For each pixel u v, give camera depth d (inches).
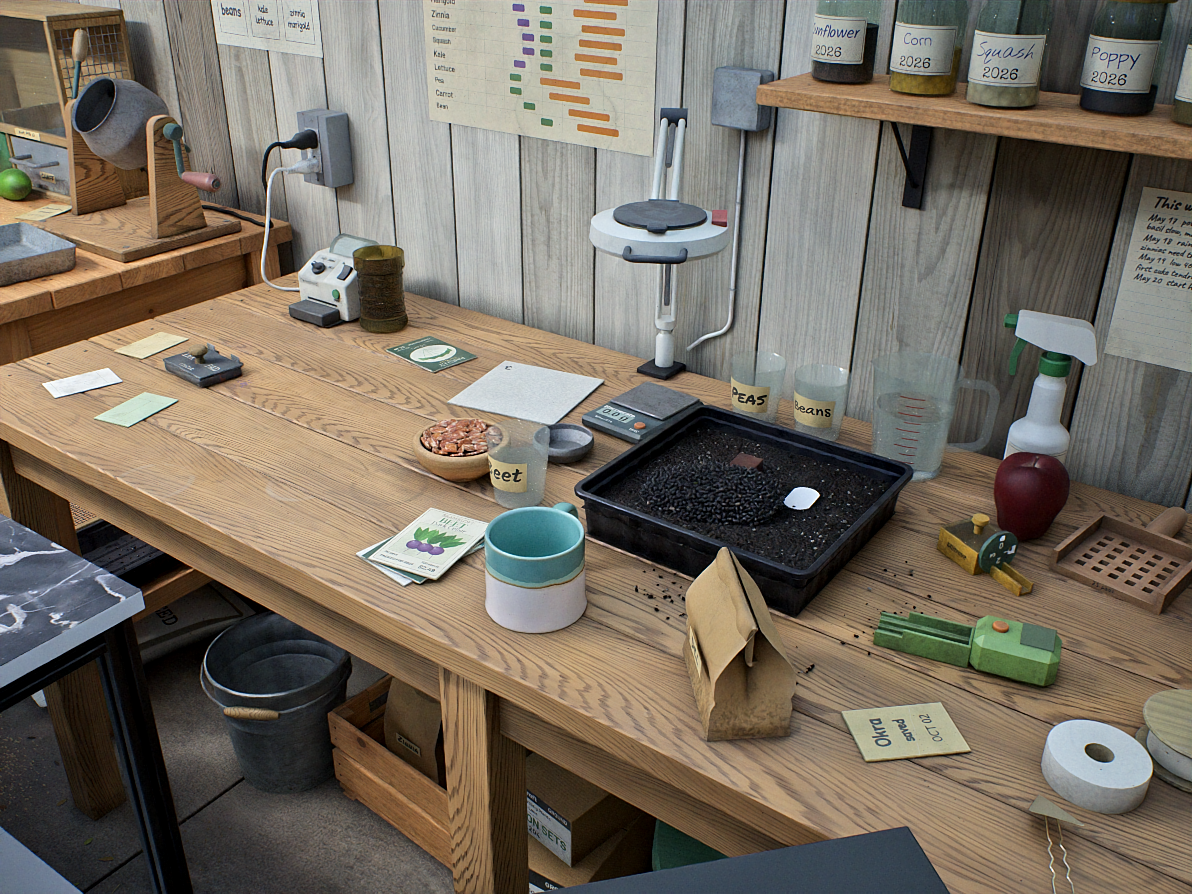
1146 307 47.51
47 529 63.57
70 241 72.58
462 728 42.69
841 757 34.93
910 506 49.10
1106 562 44.62
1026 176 48.50
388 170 71.92
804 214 55.49
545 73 61.65
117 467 51.55
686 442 50.99
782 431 50.55
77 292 66.66
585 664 38.95
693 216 44.61
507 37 62.28
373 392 59.34
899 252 53.26
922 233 52.23
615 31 58.01
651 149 59.37
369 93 70.37
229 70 77.64
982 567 43.90
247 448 53.45
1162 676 38.67
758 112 53.61
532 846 63.30
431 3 64.63
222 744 78.88
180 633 87.49
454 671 40.29
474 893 46.76
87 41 74.78
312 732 72.73
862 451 48.63
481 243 69.40
